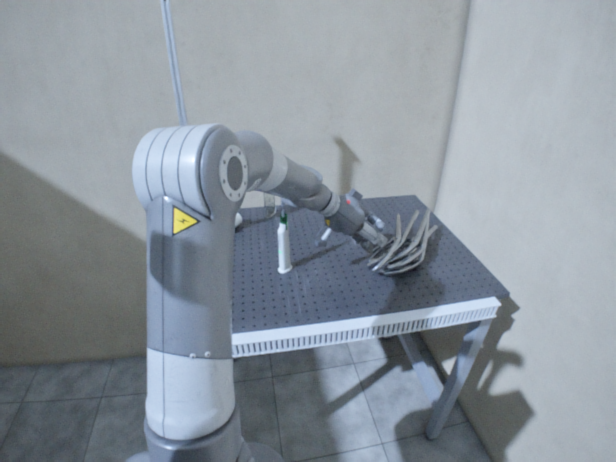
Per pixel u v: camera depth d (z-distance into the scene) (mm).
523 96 906
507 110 978
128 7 897
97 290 1369
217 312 337
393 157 1313
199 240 320
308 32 1030
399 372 1542
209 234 325
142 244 1301
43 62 917
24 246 1203
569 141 776
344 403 1412
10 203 1109
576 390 796
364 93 1164
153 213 320
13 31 853
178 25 950
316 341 748
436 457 1195
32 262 1244
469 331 945
